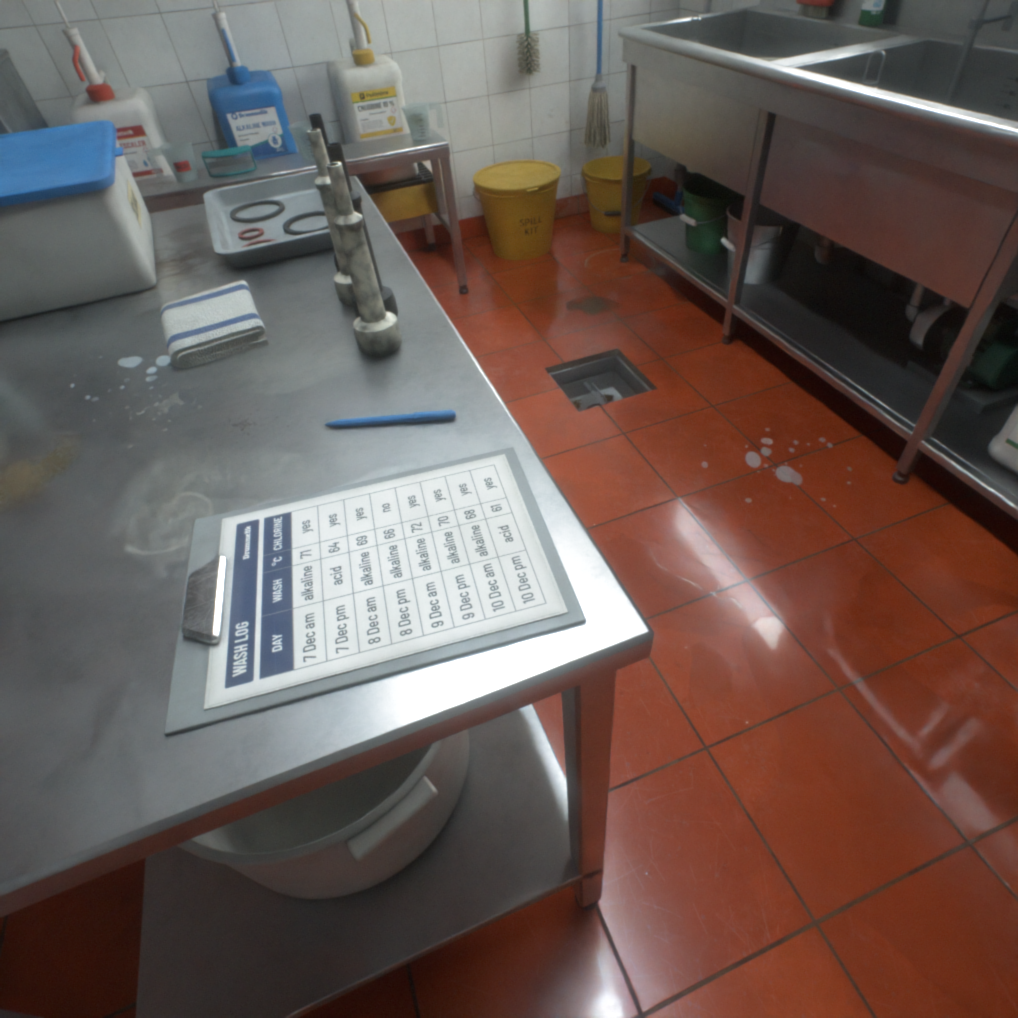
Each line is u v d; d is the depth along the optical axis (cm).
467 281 286.1
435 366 76.6
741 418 203.0
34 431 72.5
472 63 271.8
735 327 230.2
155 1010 85.7
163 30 230.7
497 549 54.3
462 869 95.0
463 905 91.6
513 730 110.0
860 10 206.2
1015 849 112.2
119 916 114.0
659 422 204.3
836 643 143.2
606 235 312.1
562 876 93.4
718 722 131.9
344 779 105.4
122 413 73.9
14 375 81.7
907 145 143.6
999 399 171.1
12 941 112.6
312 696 46.1
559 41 278.5
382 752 44.3
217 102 222.5
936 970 101.0
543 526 56.0
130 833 40.1
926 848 113.0
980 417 171.0
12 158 95.7
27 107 220.7
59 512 62.3
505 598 50.5
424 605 50.6
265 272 99.5
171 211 122.5
